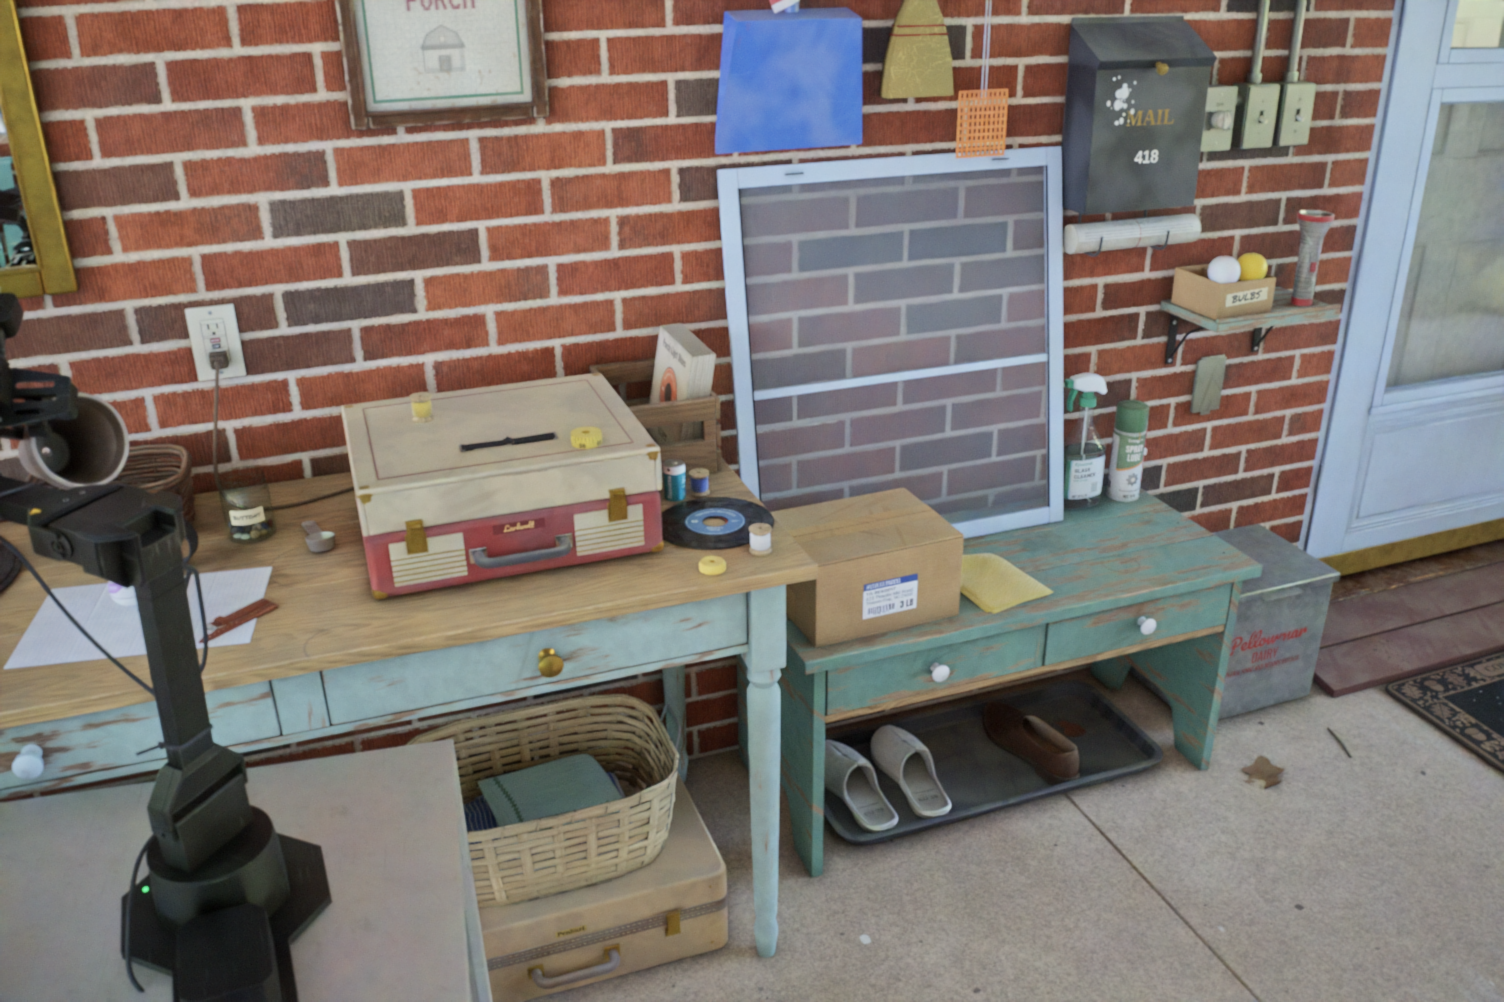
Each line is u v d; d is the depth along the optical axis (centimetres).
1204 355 258.8
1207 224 245.9
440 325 200.7
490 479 161.4
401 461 164.5
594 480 166.6
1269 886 217.3
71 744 148.3
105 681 146.4
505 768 214.5
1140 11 222.0
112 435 145.1
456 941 121.5
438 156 190.1
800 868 223.9
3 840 134.8
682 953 203.3
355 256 191.7
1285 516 286.6
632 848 195.8
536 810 199.8
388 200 190.1
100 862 131.7
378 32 178.8
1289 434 276.6
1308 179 250.3
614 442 169.8
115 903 126.0
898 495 220.6
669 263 210.2
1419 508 308.1
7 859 132.0
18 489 112.7
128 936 117.1
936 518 211.9
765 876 196.2
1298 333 265.6
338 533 182.6
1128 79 215.8
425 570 163.1
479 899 190.2
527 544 166.9
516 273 201.7
